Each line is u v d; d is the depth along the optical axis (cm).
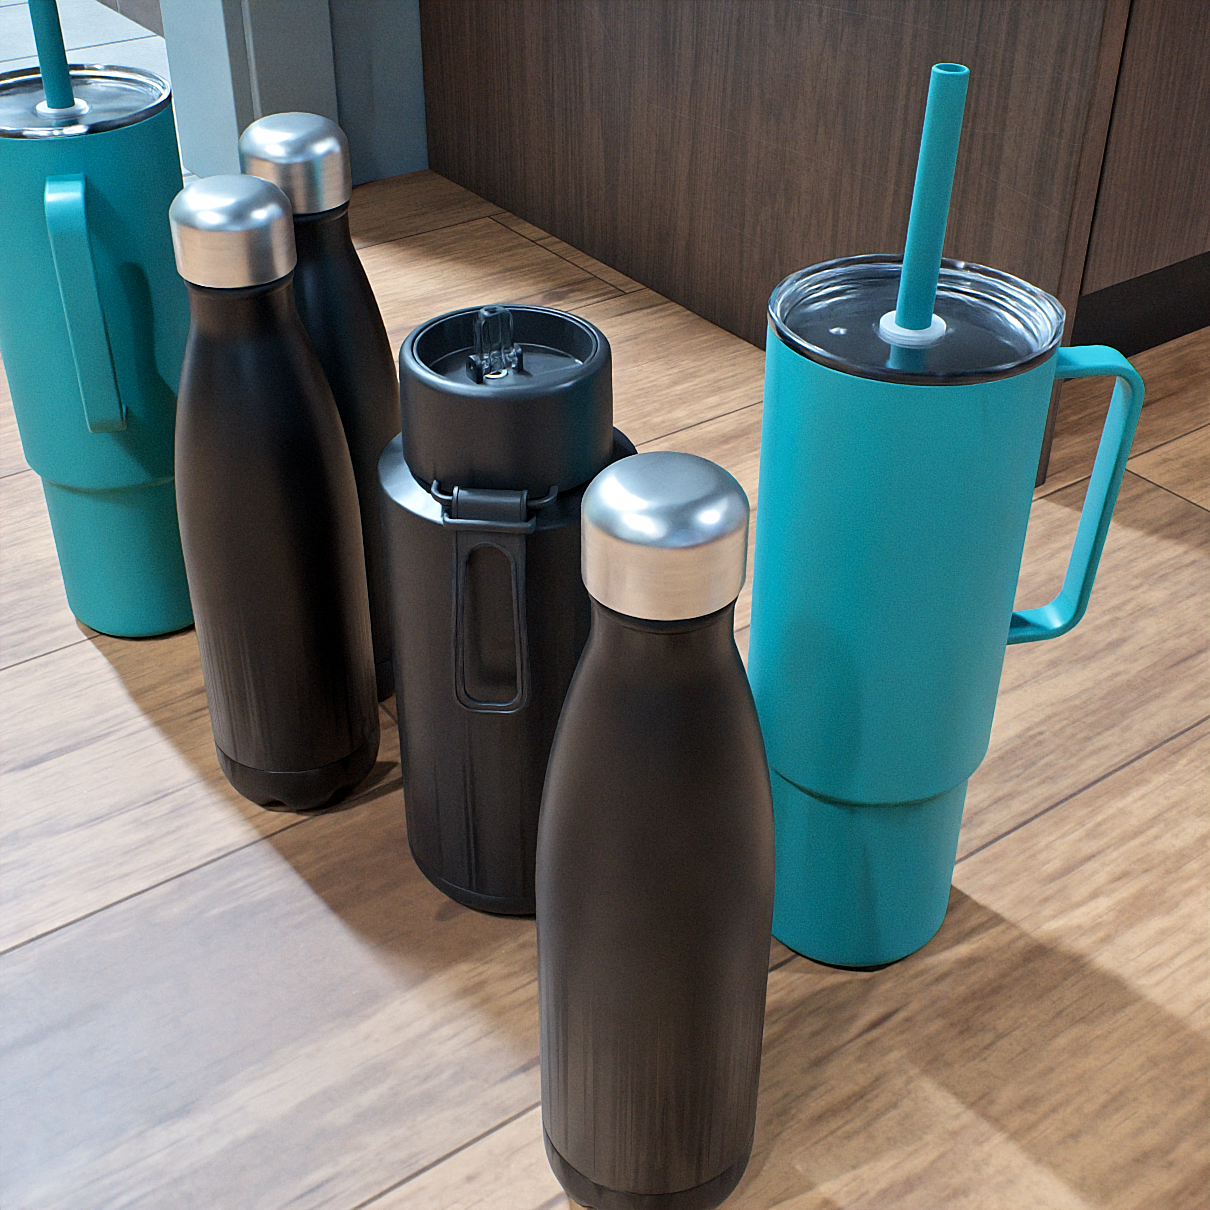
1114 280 88.1
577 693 43.7
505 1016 60.7
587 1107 49.7
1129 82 81.1
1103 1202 54.3
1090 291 87.3
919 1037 60.0
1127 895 66.1
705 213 107.6
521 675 56.1
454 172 132.4
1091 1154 55.8
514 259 120.1
